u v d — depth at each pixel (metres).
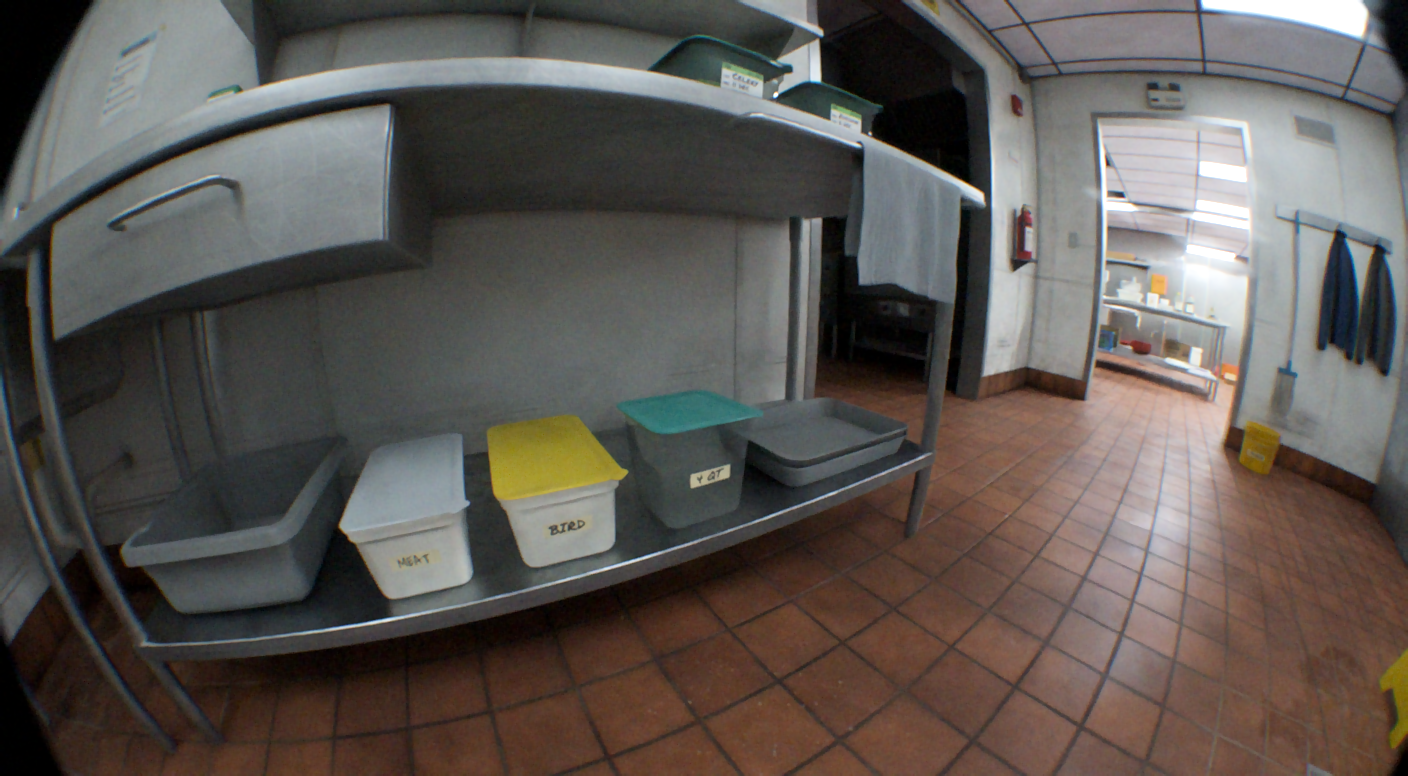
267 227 0.227
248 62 0.339
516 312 0.996
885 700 0.601
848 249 0.570
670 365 1.278
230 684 0.344
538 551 0.556
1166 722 0.363
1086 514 1.105
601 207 1.035
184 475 0.457
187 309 0.337
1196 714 0.338
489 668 0.632
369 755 0.381
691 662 0.704
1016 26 1.600
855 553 1.031
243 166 0.186
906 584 0.900
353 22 0.484
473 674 0.610
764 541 1.093
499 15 0.697
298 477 0.574
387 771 0.369
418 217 0.520
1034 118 2.305
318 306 0.701
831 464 0.857
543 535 0.552
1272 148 0.761
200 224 0.171
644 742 0.533
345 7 0.413
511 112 0.376
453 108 0.328
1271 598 0.464
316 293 0.689
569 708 0.580
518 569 0.562
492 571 0.549
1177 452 1.541
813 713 0.590
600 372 1.165
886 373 3.170
